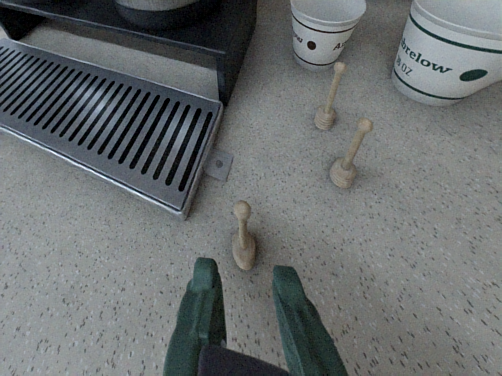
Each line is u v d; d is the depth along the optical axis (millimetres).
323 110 344
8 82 446
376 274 263
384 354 244
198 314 173
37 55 487
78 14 410
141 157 329
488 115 355
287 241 275
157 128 354
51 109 397
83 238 297
